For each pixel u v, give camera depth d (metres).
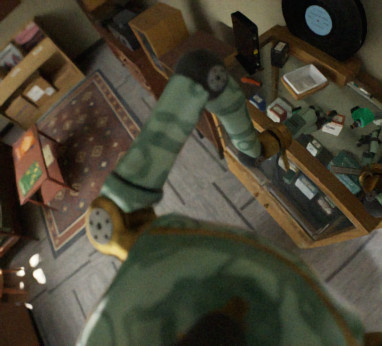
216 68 0.251
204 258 0.184
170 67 1.051
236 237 0.203
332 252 1.226
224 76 0.264
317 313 0.147
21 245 2.013
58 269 1.769
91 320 0.191
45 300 1.694
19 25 2.064
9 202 1.896
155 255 0.201
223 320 0.147
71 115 2.474
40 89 2.457
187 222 0.239
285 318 0.149
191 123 0.270
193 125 0.276
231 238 0.201
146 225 0.252
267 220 1.429
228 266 0.177
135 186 0.263
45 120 2.641
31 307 1.710
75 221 1.888
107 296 0.198
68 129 2.392
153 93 1.817
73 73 2.590
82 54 2.865
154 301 0.178
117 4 1.796
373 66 0.558
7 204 1.843
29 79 2.431
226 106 0.301
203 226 0.228
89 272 1.671
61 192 2.069
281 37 0.688
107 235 0.260
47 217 2.016
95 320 0.187
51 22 2.284
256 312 0.169
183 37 1.188
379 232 1.162
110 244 0.260
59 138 2.389
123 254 0.245
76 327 1.522
